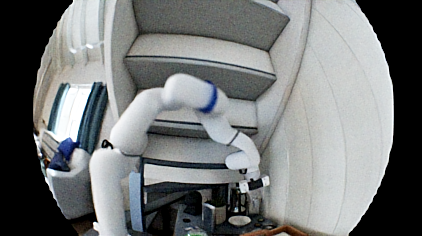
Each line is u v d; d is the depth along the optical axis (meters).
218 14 0.423
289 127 0.478
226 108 0.369
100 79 1.619
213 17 0.439
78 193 0.596
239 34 0.520
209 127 0.419
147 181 1.315
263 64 0.548
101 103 1.391
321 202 0.229
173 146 0.783
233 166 0.462
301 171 0.365
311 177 0.310
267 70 0.538
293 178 0.396
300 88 0.424
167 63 0.454
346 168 0.186
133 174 0.663
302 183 0.342
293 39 0.396
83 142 1.124
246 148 0.404
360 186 0.111
